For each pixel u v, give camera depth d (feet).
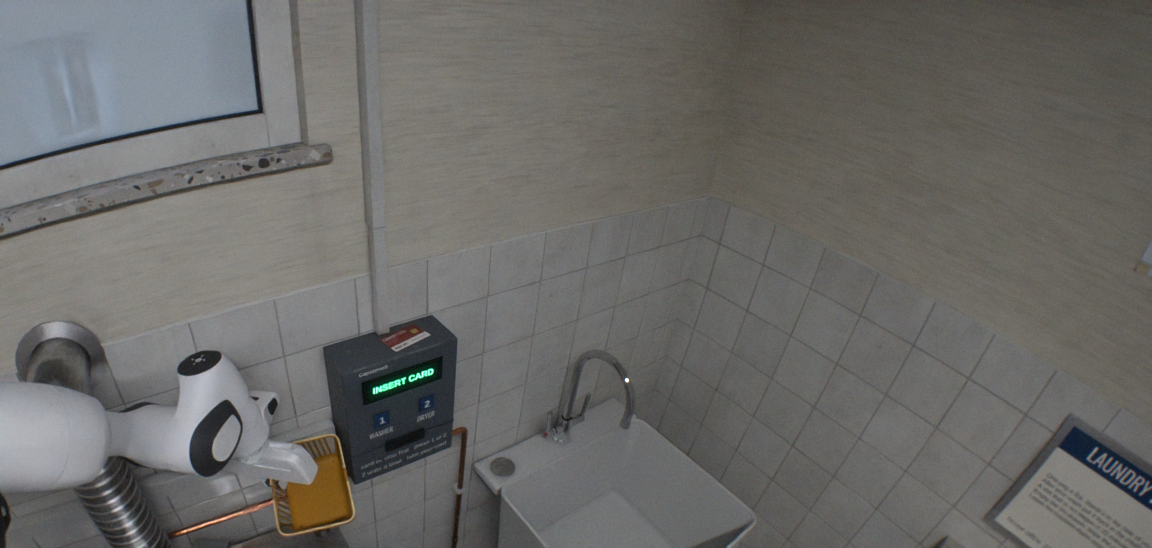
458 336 3.688
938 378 2.773
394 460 3.509
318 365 3.240
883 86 2.645
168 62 2.183
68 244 2.193
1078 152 1.599
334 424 3.481
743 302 4.349
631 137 3.535
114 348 2.541
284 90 2.443
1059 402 1.949
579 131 3.281
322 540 3.482
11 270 2.106
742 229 4.153
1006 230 2.137
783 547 4.384
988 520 2.441
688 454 5.438
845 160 3.106
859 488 3.531
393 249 3.090
